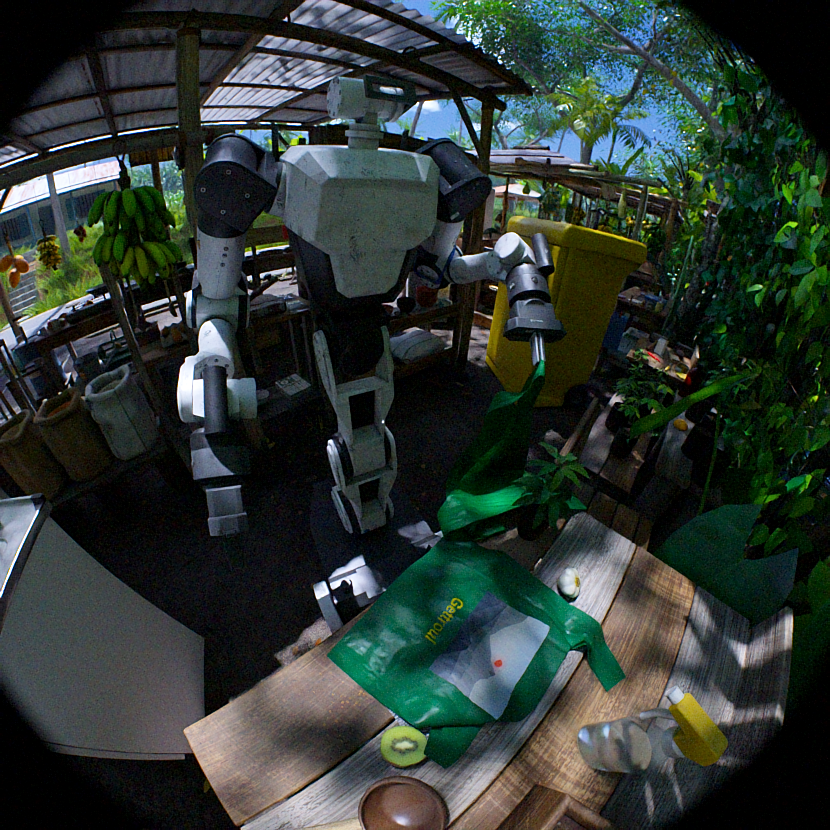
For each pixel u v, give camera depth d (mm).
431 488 1619
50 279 6282
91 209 544
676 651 332
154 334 1215
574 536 540
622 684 312
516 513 590
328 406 1926
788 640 215
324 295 536
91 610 445
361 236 453
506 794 215
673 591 420
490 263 674
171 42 625
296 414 2101
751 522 427
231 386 424
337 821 179
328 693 326
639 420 908
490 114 1448
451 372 2626
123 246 623
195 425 1572
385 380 785
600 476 1158
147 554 1153
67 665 309
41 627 291
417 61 1004
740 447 1217
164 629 699
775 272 1028
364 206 417
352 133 376
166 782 449
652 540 1089
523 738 274
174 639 728
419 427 2029
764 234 1337
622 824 147
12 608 244
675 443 1052
